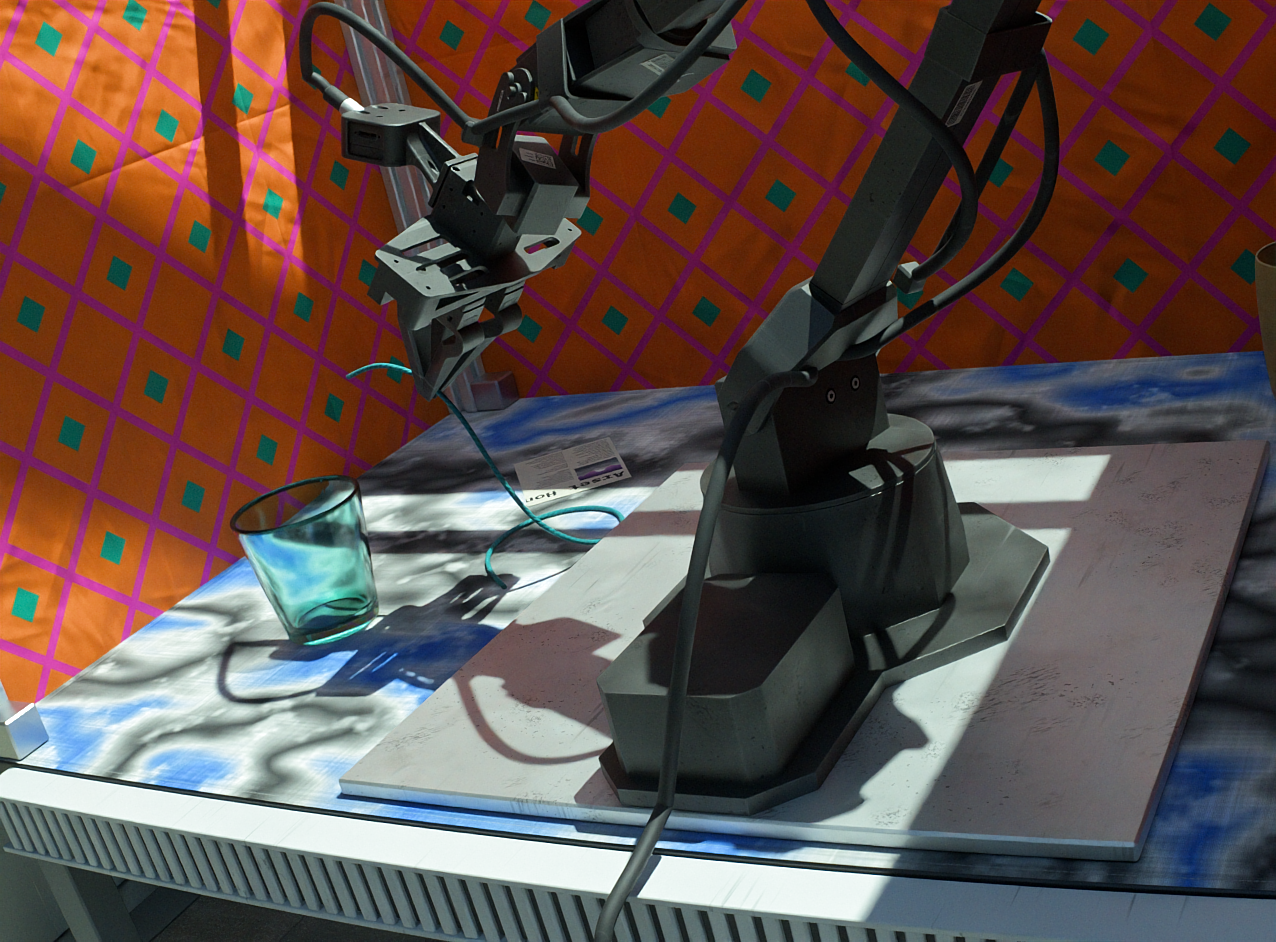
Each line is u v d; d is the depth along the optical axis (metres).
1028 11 0.635
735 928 0.636
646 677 0.689
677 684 0.641
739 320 1.249
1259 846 0.566
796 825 0.650
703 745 0.670
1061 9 1.027
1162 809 0.607
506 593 0.982
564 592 0.936
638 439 1.200
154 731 0.908
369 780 0.772
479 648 0.914
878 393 0.816
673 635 0.721
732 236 1.221
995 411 1.074
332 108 1.265
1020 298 1.130
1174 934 0.538
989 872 0.600
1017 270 1.122
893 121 0.668
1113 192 1.064
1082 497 0.883
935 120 0.625
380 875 0.733
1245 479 0.849
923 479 0.772
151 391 1.091
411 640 0.948
